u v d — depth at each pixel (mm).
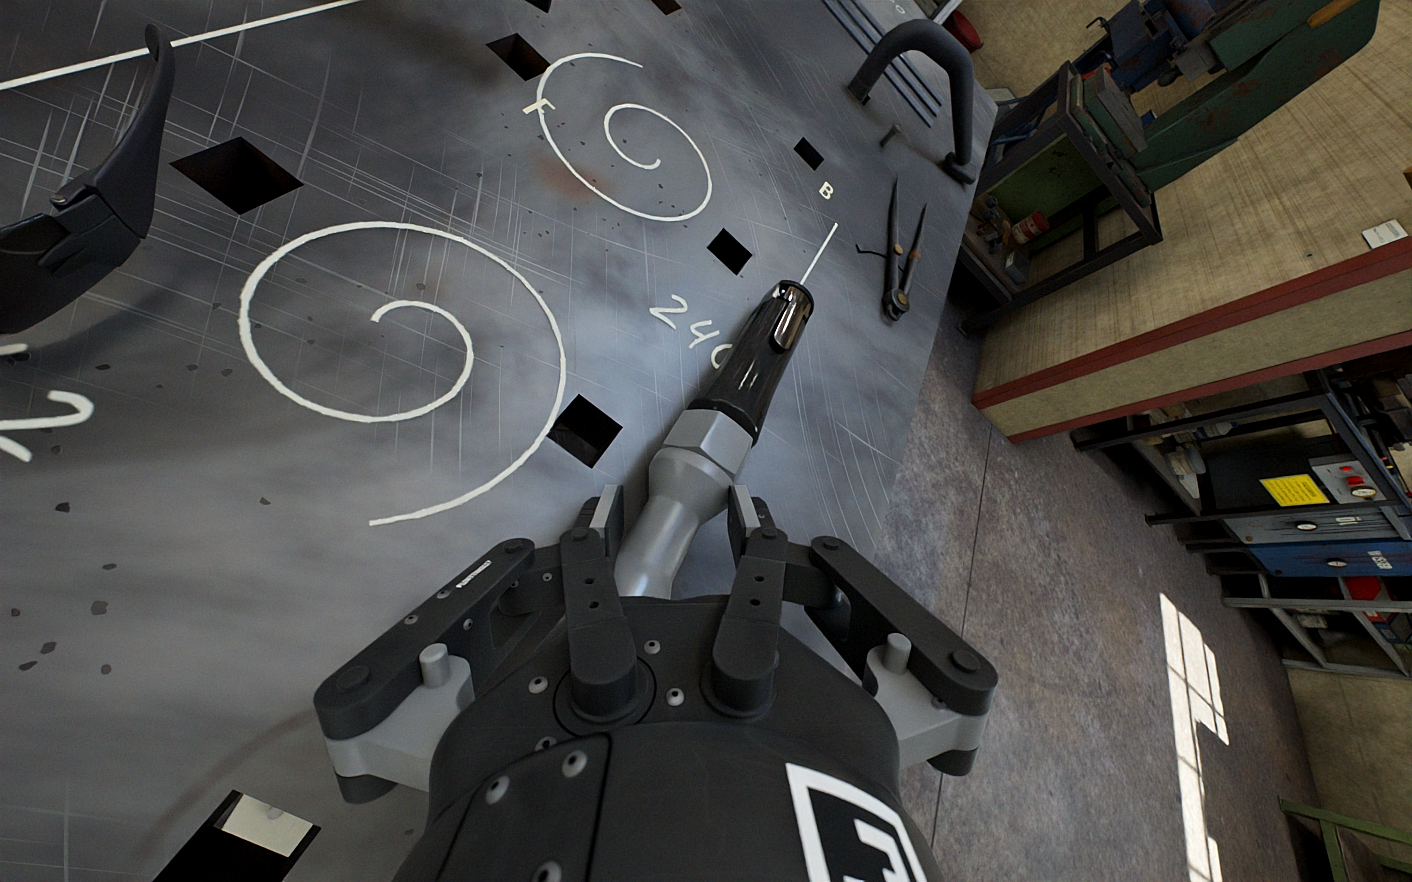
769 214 313
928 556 1500
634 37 301
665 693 84
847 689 86
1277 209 1385
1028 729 1477
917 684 95
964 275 2303
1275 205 1399
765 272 292
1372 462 1745
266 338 153
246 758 122
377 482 156
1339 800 2392
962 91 421
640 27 307
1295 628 2593
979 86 658
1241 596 2827
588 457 822
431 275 187
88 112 148
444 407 174
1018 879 1264
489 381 185
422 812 136
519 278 206
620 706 79
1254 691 2470
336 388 158
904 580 1410
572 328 211
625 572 154
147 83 159
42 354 127
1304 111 1543
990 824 1276
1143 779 1706
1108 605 1982
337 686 80
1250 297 1271
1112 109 1460
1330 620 2804
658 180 270
